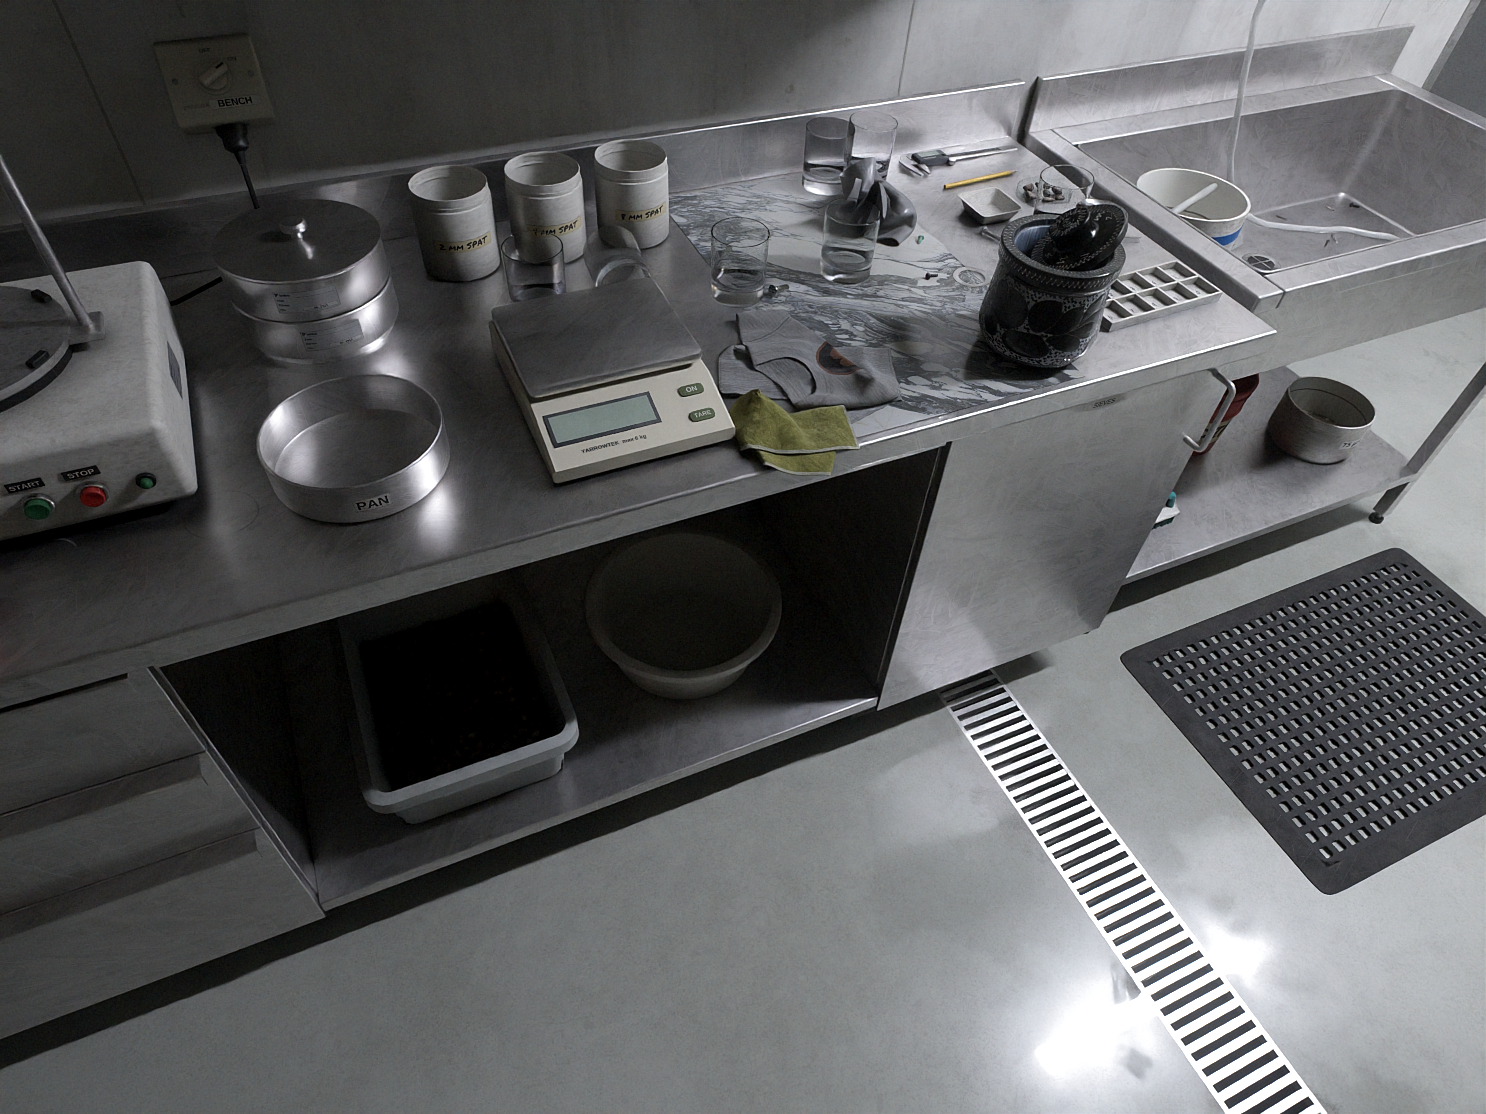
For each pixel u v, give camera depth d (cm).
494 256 138.5
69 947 126.9
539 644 162.5
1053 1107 148.0
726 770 184.9
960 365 129.6
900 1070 150.5
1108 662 207.3
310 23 122.4
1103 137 182.0
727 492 113.2
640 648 180.9
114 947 131.1
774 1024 154.2
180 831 119.6
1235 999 160.4
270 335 119.5
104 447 95.2
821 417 118.9
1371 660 210.1
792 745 189.4
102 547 100.5
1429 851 180.6
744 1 143.5
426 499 107.6
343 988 154.7
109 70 117.1
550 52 137.0
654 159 145.4
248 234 119.8
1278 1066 153.7
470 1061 148.4
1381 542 236.9
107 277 112.3
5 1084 143.2
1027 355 126.1
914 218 150.3
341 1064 147.2
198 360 122.5
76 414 95.8
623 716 171.1
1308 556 232.3
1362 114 207.4
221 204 131.1
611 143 143.1
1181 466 162.3
